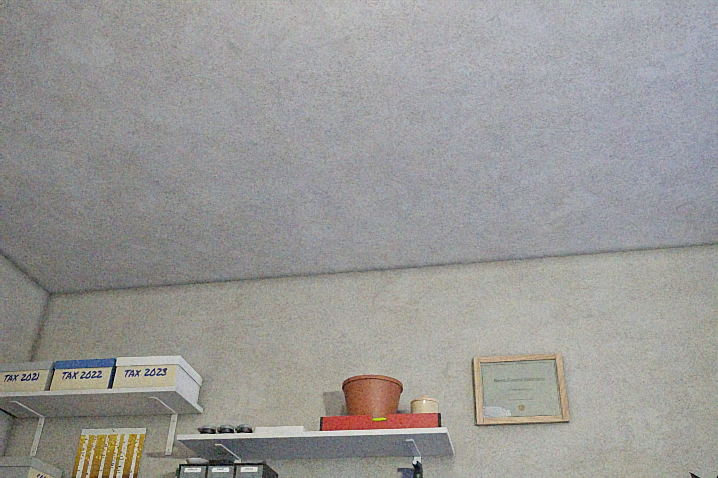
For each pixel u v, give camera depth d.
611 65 1.891
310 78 1.976
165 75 1.983
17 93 2.063
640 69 1.899
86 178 2.413
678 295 2.554
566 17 1.761
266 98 2.050
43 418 2.833
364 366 2.668
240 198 2.484
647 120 2.069
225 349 2.834
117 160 2.322
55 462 2.722
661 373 2.418
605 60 1.877
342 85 1.995
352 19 1.793
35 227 2.694
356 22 1.801
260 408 2.666
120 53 1.917
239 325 2.880
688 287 2.562
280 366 2.742
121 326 3.000
